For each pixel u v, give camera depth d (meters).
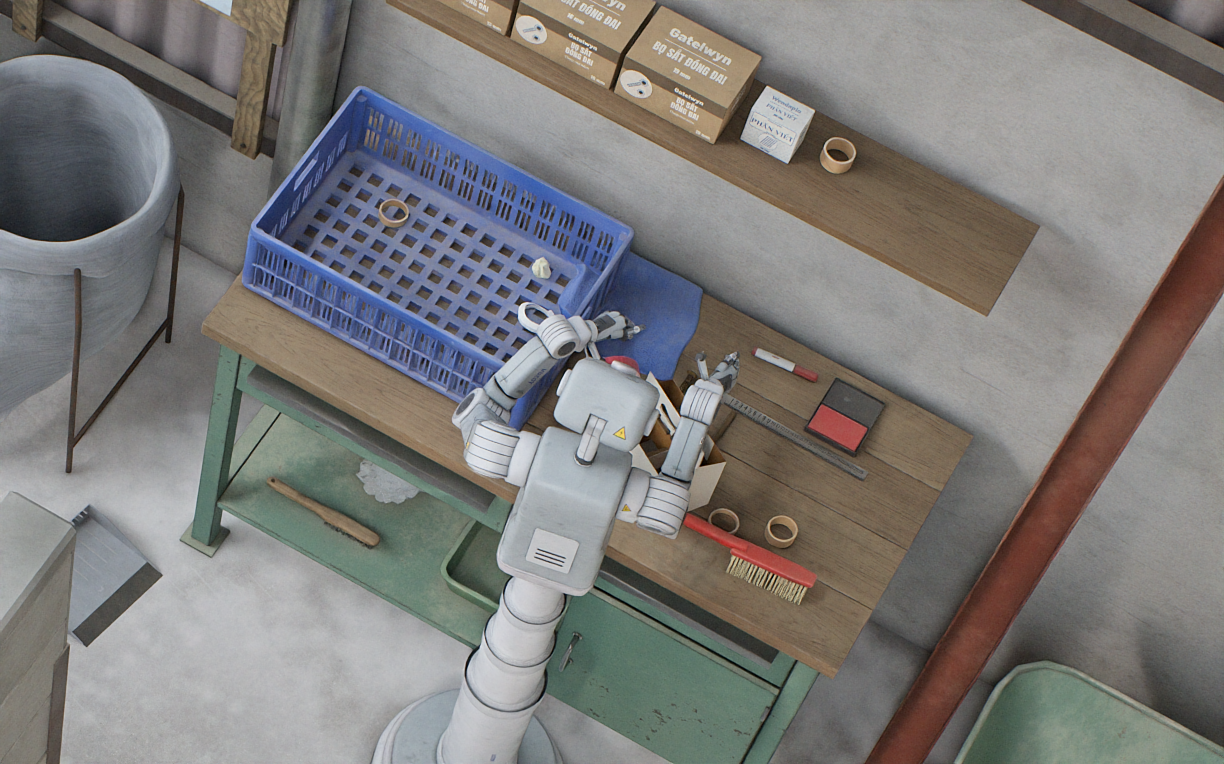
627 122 5.261
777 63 5.350
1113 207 5.193
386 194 5.863
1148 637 6.051
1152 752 5.779
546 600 5.404
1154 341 5.168
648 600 5.613
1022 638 6.272
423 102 5.946
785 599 5.538
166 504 6.454
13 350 6.122
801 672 5.598
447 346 5.541
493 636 5.592
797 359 5.796
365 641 6.348
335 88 5.984
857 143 5.287
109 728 6.188
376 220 5.842
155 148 5.999
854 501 5.656
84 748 6.161
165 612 6.330
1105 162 5.122
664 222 5.845
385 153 5.925
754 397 5.743
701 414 5.311
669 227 5.849
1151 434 5.586
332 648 6.332
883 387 5.883
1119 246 5.257
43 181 6.371
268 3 5.807
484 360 5.502
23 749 4.659
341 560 6.213
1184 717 6.191
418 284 5.770
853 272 5.671
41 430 6.509
